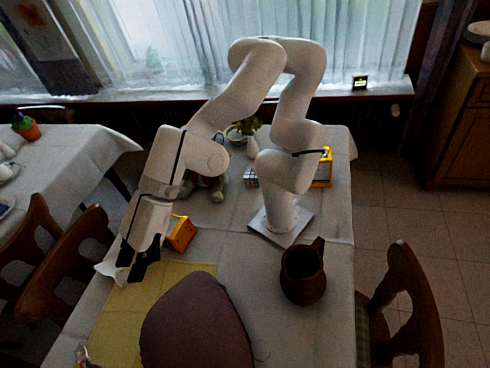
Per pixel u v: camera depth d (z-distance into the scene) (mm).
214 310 736
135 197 562
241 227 1038
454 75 1522
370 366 922
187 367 645
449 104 1564
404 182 1968
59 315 1009
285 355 741
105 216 1184
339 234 952
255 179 1121
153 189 526
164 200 556
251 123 1134
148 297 913
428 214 1771
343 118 2067
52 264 1035
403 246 813
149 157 535
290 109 741
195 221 1093
